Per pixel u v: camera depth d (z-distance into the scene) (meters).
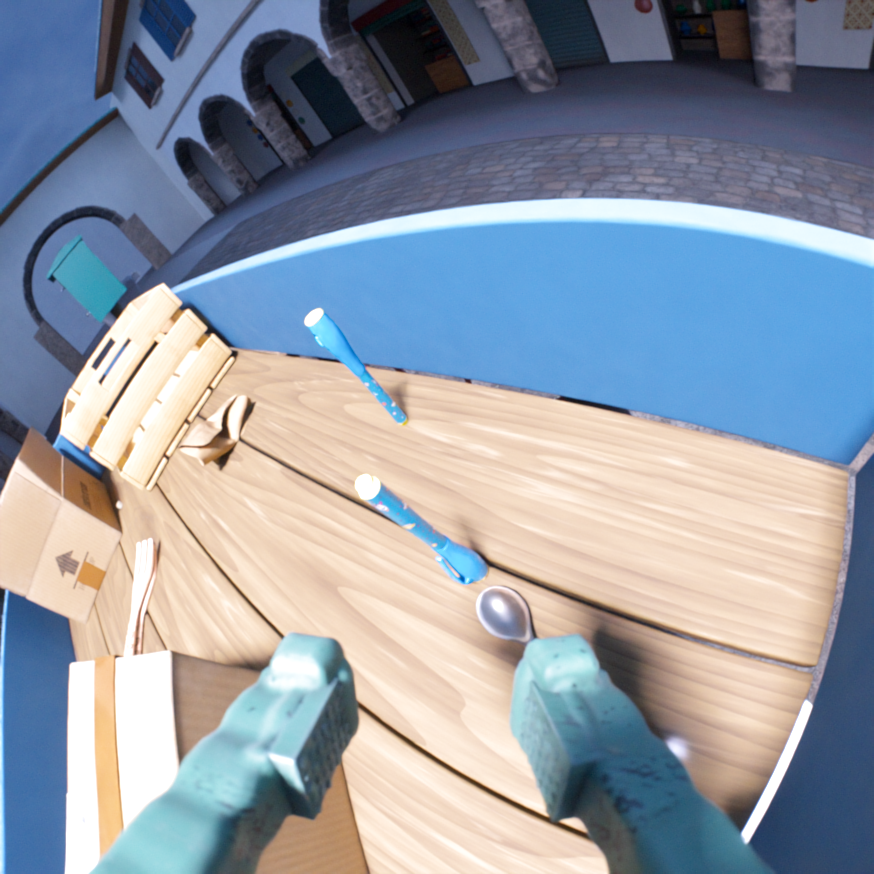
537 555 0.269
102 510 0.580
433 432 0.371
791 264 0.119
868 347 0.114
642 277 0.186
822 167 1.062
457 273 0.262
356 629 0.294
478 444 0.342
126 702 0.157
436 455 0.355
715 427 0.249
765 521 0.202
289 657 0.076
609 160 1.770
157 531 0.507
